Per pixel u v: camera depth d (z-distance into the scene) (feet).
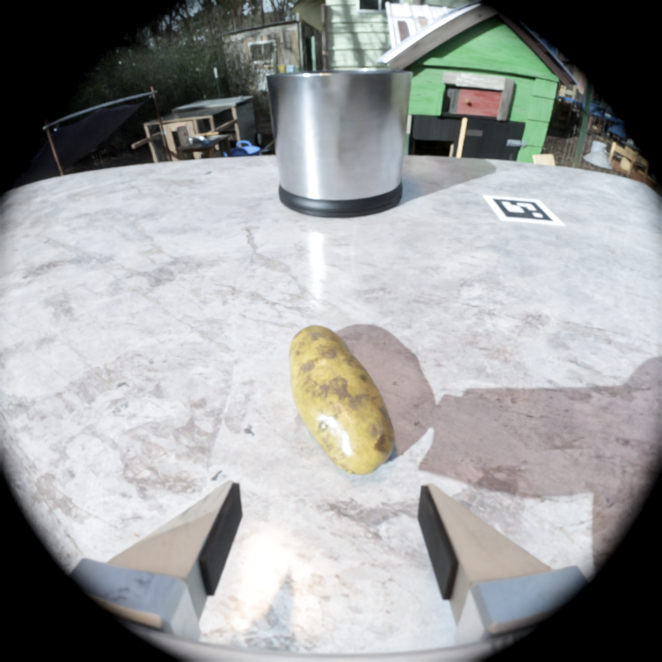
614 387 0.631
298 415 0.616
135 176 1.938
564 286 0.911
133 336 0.795
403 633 0.361
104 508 0.481
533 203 1.401
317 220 1.276
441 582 0.219
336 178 1.180
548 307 0.838
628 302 0.850
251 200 1.468
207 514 0.248
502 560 0.200
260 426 0.600
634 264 1.012
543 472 0.511
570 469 0.510
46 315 0.877
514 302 0.857
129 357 0.740
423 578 0.410
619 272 0.971
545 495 0.482
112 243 1.209
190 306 0.881
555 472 0.509
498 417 0.597
